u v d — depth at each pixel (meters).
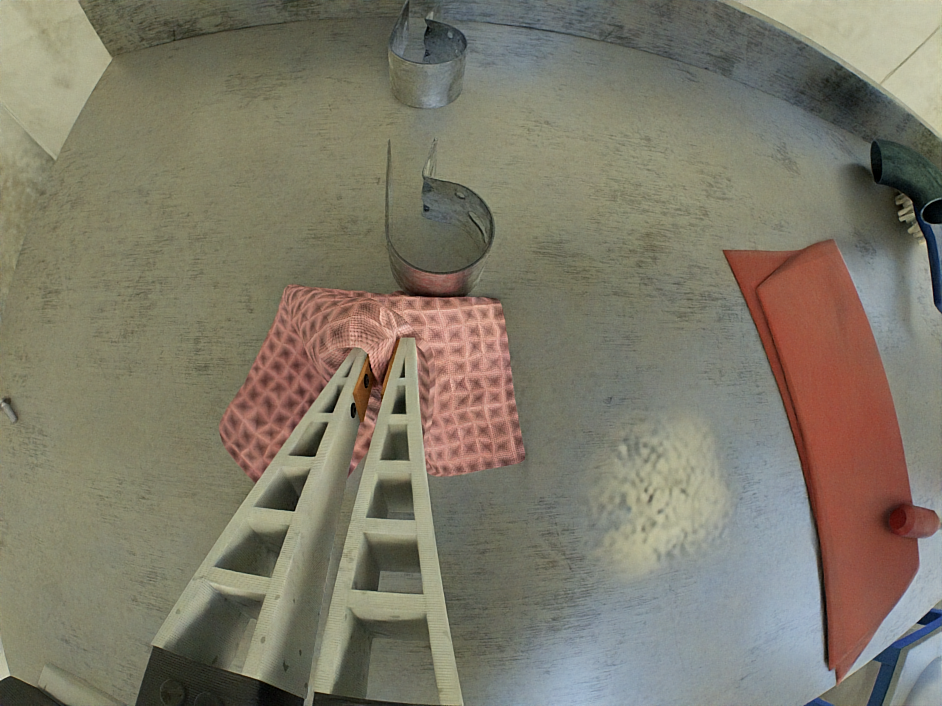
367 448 0.197
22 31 0.186
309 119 0.248
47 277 0.198
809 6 0.229
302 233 0.226
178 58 0.257
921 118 0.283
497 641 0.180
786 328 0.245
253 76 0.255
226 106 0.246
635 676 0.179
